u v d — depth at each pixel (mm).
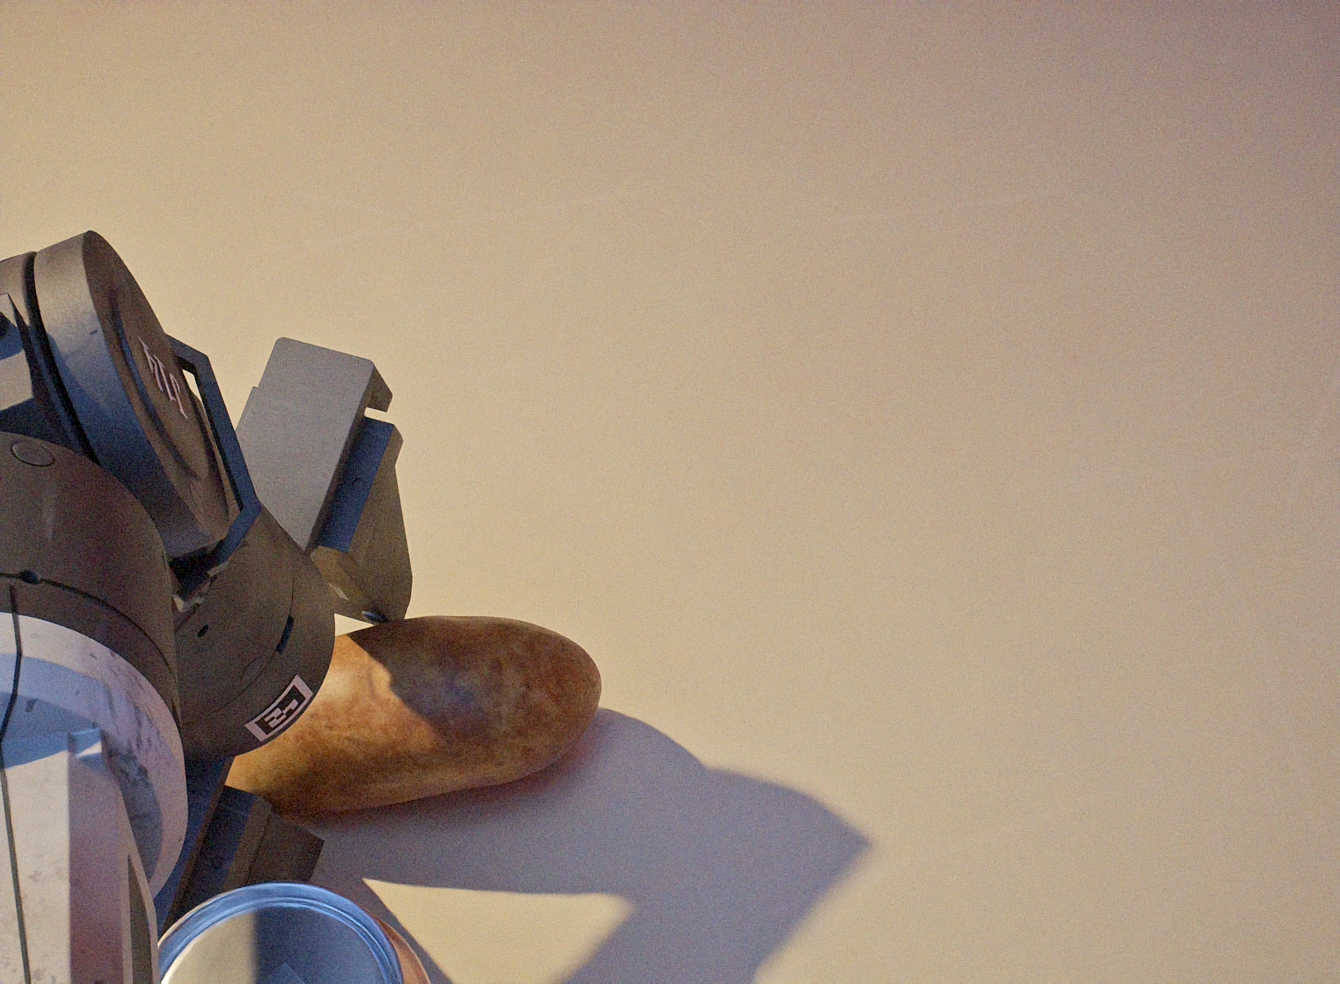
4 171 722
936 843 550
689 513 623
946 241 702
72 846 237
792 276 691
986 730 573
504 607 600
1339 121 745
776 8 786
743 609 600
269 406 476
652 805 557
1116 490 631
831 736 572
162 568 302
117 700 257
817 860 546
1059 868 545
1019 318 678
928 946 530
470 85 755
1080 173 725
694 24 779
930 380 660
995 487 631
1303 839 551
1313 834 552
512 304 681
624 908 537
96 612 268
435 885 541
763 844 549
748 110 747
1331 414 652
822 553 614
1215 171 727
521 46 770
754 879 542
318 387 477
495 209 711
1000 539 618
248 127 739
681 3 788
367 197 715
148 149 730
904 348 669
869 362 665
